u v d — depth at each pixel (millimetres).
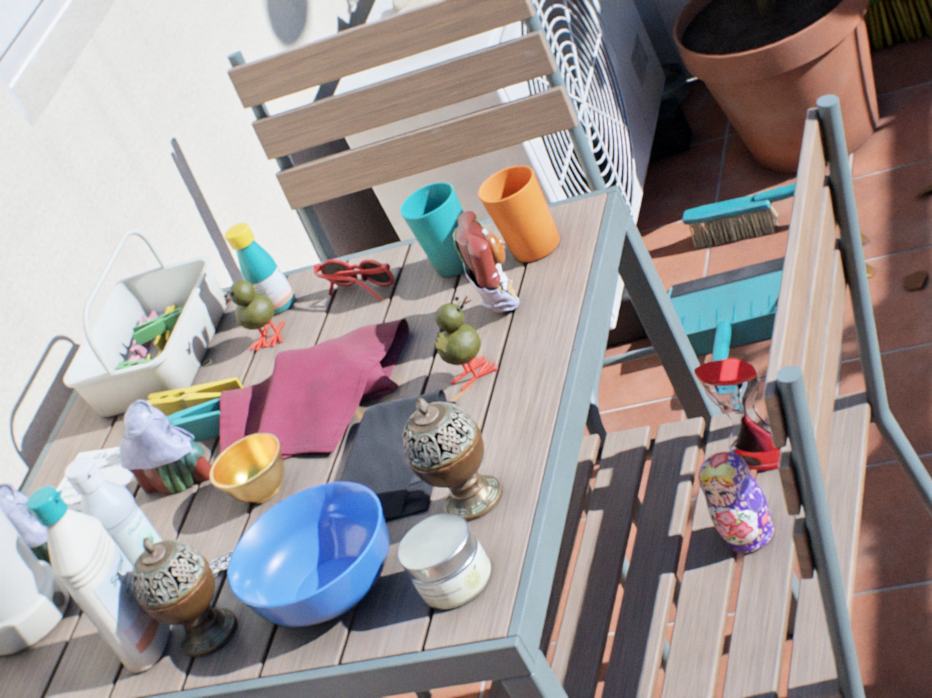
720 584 2011
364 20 3462
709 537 2075
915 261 3083
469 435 1775
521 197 2079
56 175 2482
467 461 1775
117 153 2625
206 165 2838
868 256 3146
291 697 1761
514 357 2000
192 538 1990
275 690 1759
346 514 1852
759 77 3250
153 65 2760
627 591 2061
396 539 1844
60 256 2453
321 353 2091
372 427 1984
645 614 2022
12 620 1941
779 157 3407
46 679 1906
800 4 3326
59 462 2225
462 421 1775
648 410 3073
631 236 2190
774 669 1889
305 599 1723
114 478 2144
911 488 2684
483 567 1728
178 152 2773
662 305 2244
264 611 1747
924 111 3410
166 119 2762
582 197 2196
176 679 1818
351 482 1924
